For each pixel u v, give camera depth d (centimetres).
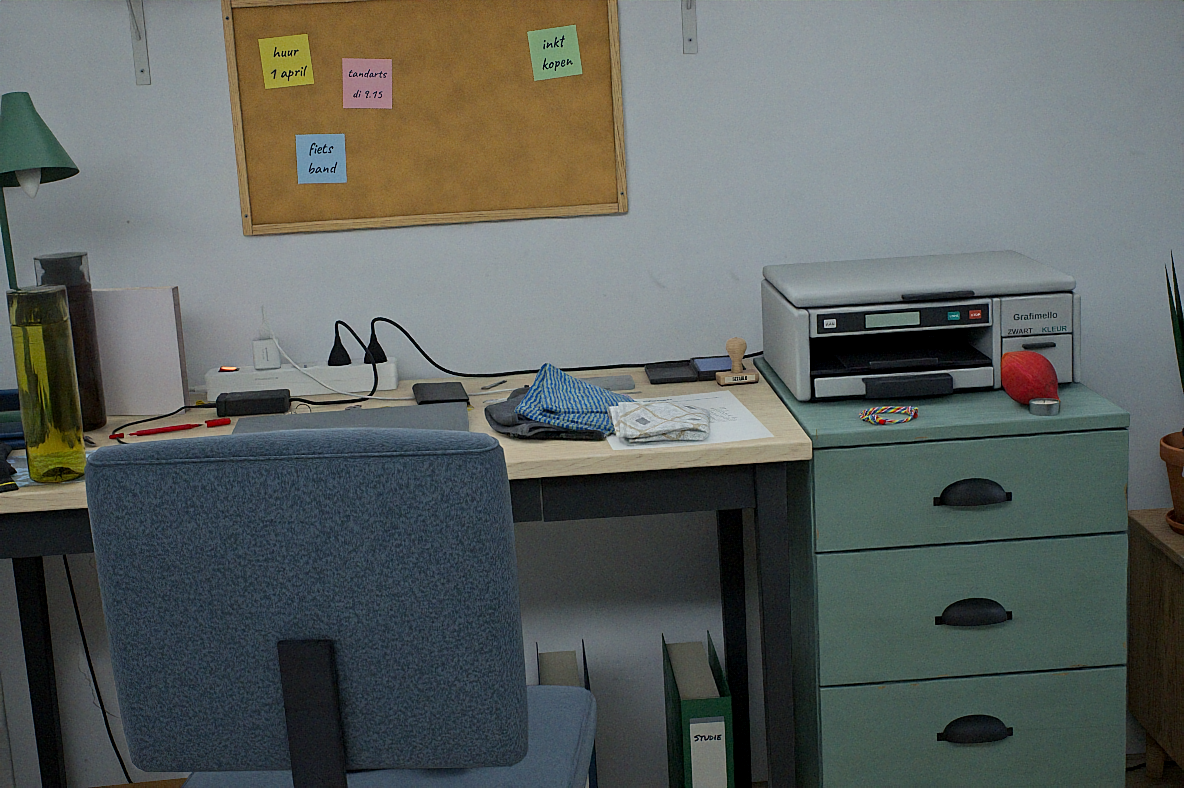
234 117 270.1
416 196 274.6
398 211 275.0
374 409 247.8
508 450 228.8
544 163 274.6
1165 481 292.2
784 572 232.0
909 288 243.7
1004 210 281.2
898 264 265.0
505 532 164.4
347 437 163.3
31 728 290.5
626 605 291.6
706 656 294.2
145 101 270.5
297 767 170.4
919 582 233.7
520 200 275.6
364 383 270.0
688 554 290.3
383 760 172.1
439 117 272.3
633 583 290.9
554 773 192.5
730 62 274.0
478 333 280.8
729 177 277.7
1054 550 233.8
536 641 292.0
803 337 242.8
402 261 277.7
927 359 243.2
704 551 290.4
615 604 291.4
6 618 286.3
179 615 168.6
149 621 169.1
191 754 173.5
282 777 194.1
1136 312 285.9
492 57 270.8
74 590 286.0
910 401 243.7
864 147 277.9
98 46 268.4
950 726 237.5
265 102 270.4
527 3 269.4
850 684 237.2
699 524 289.4
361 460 162.6
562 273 279.5
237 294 277.4
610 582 290.6
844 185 279.0
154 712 172.3
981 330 250.1
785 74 274.9
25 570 274.1
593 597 291.0
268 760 173.1
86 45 268.3
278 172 272.7
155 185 273.2
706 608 292.4
